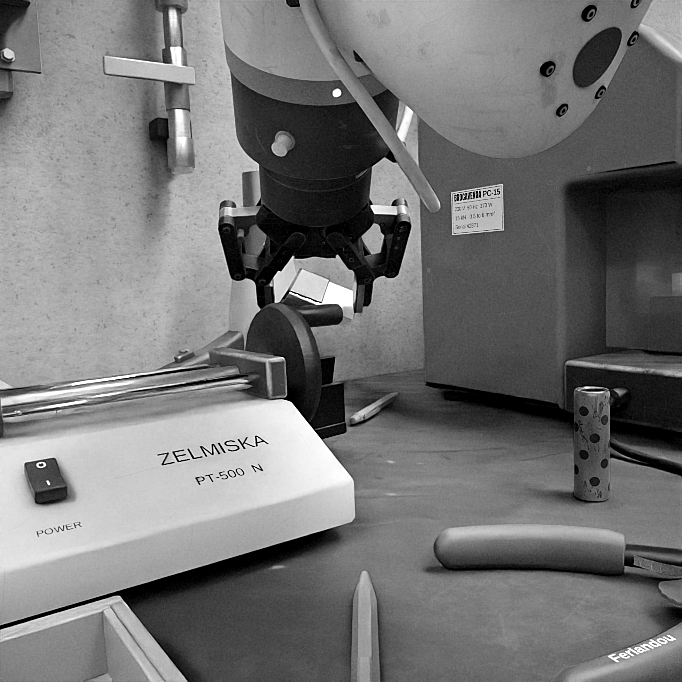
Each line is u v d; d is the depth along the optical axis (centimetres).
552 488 44.1
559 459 50.4
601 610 28.4
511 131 23.6
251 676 24.9
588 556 31.4
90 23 70.6
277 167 39.4
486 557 32.3
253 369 42.5
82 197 71.4
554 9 20.5
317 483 35.5
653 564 30.0
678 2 131.7
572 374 59.2
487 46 21.4
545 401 61.9
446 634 27.2
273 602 30.4
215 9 78.2
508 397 65.6
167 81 68.6
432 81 23.0
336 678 24.5
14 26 63.2
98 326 73.2
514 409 68.3
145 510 31.2
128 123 73.5
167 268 77.1
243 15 32.9
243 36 33.9
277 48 33.2
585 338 61.7
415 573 32.7
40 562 27.6
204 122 78.4
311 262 88.0
